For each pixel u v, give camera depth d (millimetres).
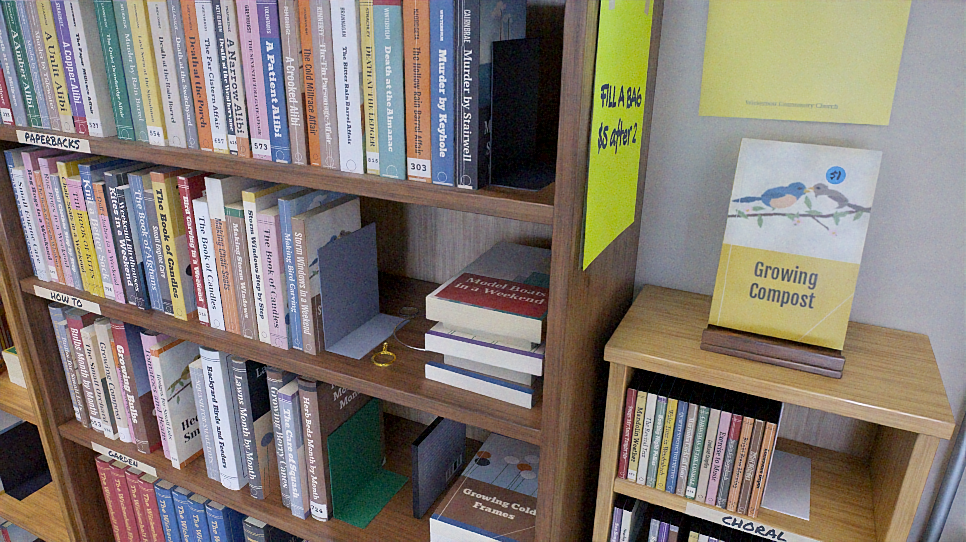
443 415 736
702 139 809
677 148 825
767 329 728
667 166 838
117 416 1073
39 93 885
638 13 668
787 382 667
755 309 732
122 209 881
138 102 811
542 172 706
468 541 833
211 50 733
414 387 759
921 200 730
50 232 980
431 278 1044
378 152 683
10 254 1006
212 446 982
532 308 711
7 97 912
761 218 726
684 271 873
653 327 777
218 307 870
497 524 837
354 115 675
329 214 799
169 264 881
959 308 749
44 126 903
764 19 737
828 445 858
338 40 654
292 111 708
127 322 936
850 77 718
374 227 886
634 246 861
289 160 731
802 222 709
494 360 722
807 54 730
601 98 598
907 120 711
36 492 1404
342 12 642
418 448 896
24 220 993
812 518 742
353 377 778
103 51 807
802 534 719
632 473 792
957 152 701
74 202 925
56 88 865
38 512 1349
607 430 778
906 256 755
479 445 1100
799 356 683
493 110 635
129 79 805
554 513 720
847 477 808
